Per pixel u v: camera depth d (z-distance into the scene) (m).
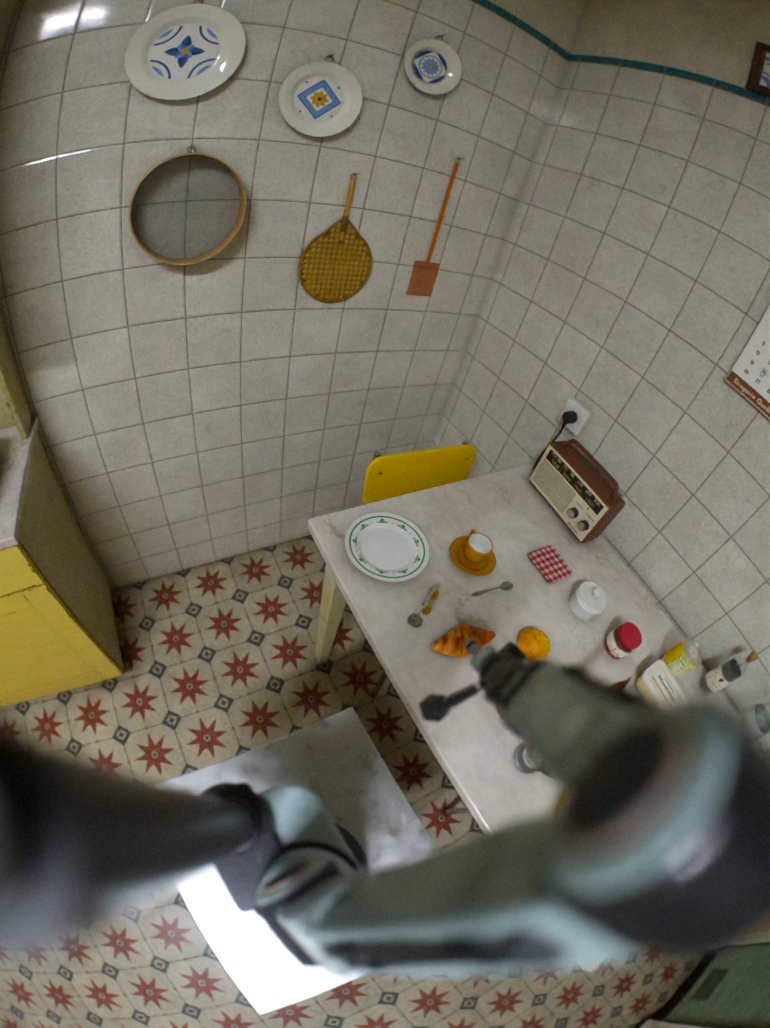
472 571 0.867
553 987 0.641
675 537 0.896
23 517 0.621
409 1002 0.608
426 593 0.815
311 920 0.142
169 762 1.024
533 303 1.092
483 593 0.847
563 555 0.987
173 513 1.279
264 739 1.172
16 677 0.811
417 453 1.057
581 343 0.998
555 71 0.603
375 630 0.732
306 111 0.562
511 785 0.574
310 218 0.794
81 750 0.936
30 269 0.512
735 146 0.388
